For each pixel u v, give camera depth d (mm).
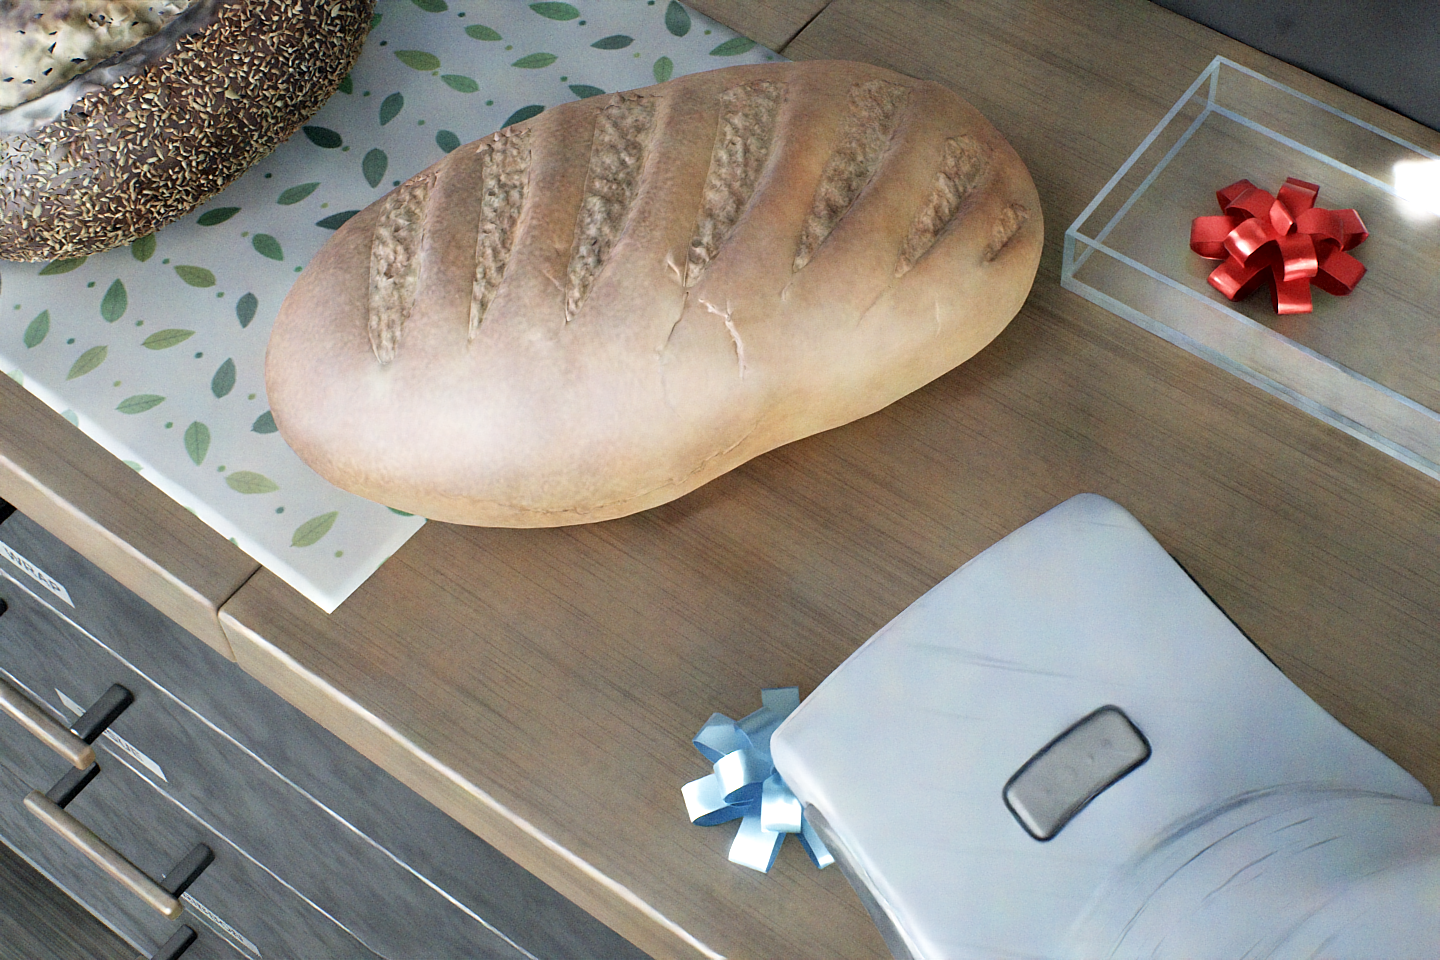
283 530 812
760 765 725
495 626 784
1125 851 325
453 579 796
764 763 726
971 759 329
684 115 809
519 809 742
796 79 832
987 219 804
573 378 754
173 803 1160
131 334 869
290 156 921
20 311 879
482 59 948
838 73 841
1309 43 913
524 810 741
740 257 771
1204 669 333
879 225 786
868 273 777
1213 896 301
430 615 788
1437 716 745
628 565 796
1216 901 300
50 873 1591
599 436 755
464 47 953
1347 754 330
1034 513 801
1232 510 797
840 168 802
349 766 898
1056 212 884
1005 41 941
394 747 766
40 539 962
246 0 863
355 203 904
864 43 944
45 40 847
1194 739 330
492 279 774
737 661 771
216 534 813
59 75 844
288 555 805
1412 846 297
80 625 1022
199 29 852
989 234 804
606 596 789
